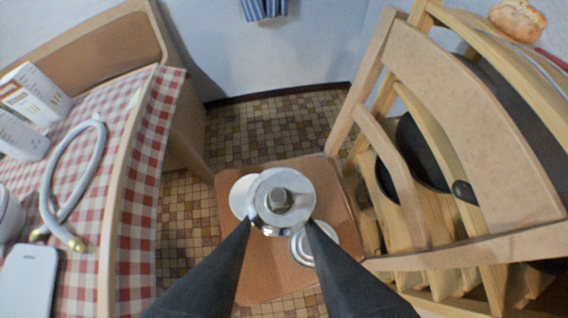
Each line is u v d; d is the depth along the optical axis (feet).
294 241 1.170
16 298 0.371
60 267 0.522
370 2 2.617
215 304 0.208
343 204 1.674
